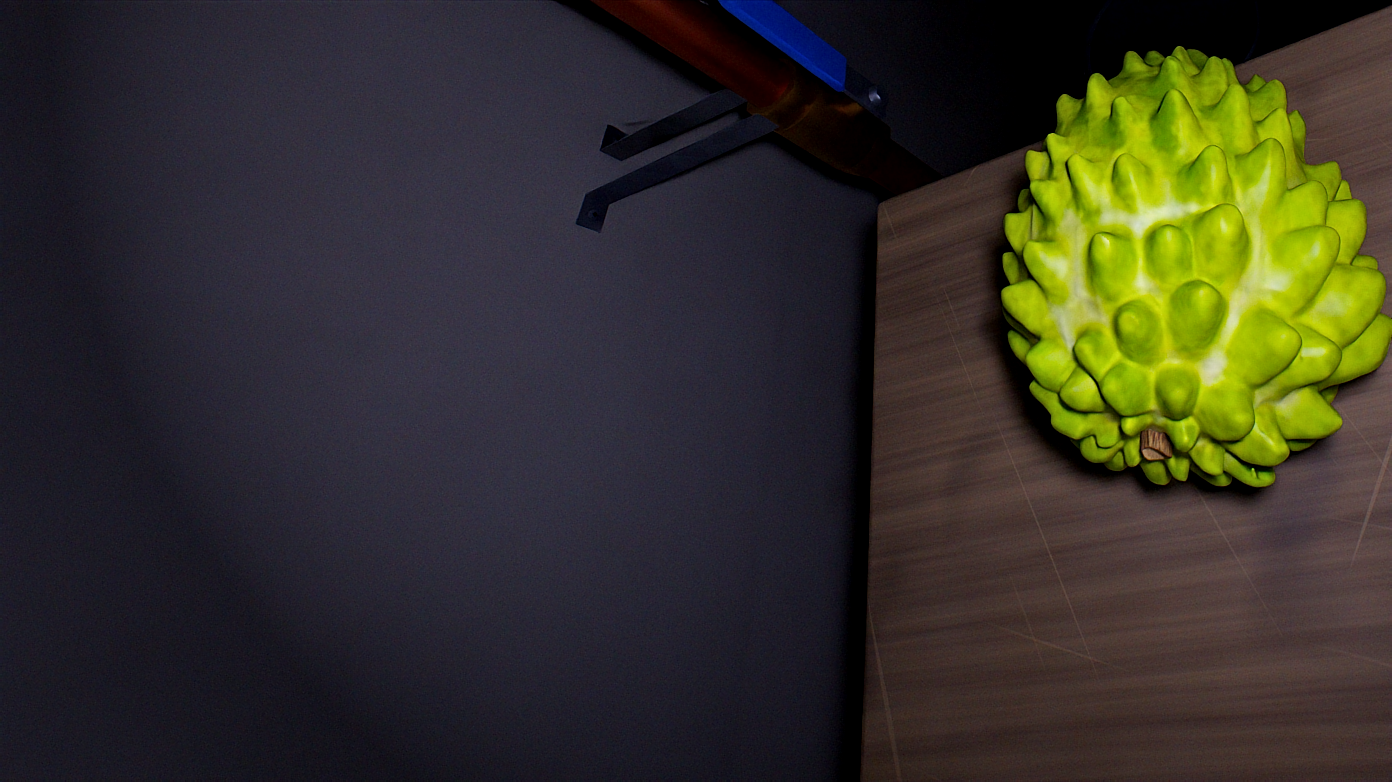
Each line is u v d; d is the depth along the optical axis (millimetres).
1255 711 175
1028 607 211
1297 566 185
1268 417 155
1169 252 151
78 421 243
